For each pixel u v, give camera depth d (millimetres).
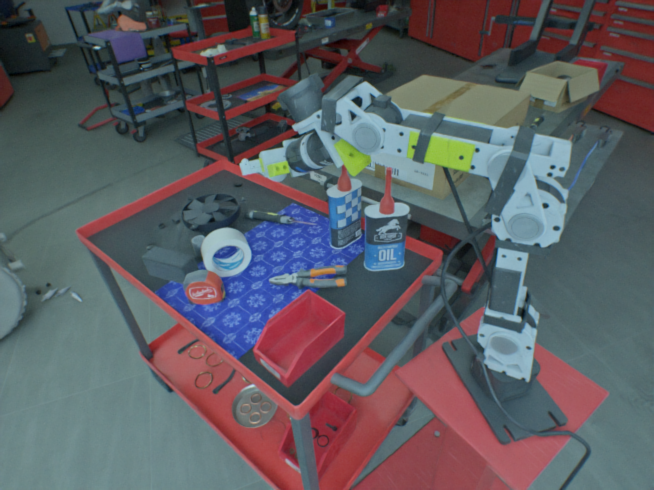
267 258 1089
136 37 3307
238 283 1018
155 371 1484
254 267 1063
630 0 3224
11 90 4935
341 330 853
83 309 2092
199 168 3262
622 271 2122
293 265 1062
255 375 770
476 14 4856
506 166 488
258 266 1066
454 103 1710
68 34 6891
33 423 1613
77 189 3087
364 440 1260
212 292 942
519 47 2566
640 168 2935
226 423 1324
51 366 1823
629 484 1343
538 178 537
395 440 1493
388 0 6981
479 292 2007
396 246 992
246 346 865
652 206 2562
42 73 5787
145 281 1044
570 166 1552
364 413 1329
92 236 1211
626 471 1375
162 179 3147
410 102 1743
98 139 3822
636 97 3357
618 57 3417
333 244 1104
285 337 876
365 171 1575
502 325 632
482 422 706
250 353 852
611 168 2954
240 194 1360
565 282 2080
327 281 972
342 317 829
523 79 2053
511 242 553
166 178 3156
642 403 1558
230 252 1117
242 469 1439
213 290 938
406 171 1448
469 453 853
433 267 1008
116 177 3209
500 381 685
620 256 2213
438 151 525
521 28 4288
